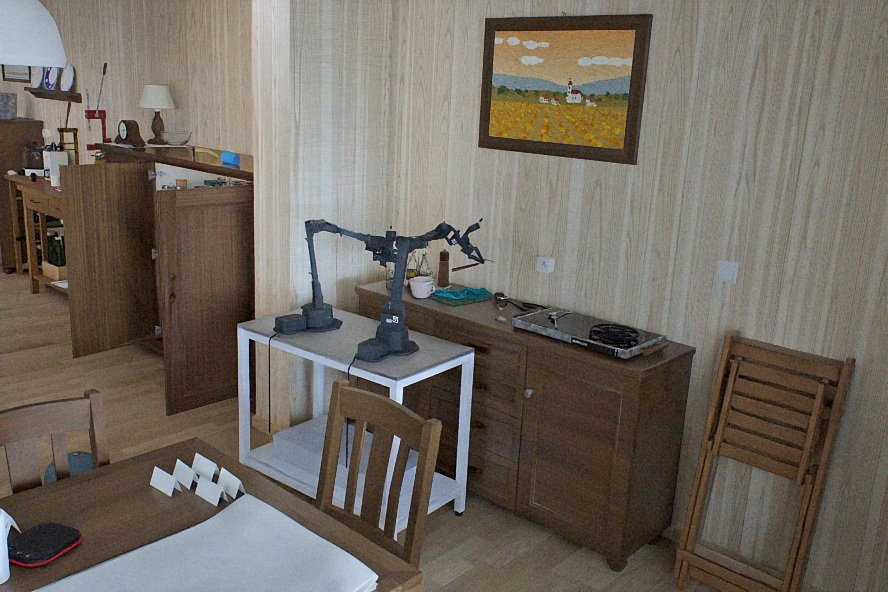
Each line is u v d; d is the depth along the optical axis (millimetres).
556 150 3362
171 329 3802
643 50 3030
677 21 2956
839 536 2842
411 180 4007
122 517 1858
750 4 2772
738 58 2827
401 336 3125
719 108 2899
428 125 3873
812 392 2684
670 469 3154
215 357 4028
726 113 2884
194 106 5248
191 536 1779
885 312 2631
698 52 2920
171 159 4527
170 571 1638
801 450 2701
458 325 3342
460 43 3662
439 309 3416
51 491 1957
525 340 3096
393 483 2159
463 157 3753
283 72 3577
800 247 2781
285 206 3717
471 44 3620
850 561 2830
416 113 3914
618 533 2962
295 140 3644
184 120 5357
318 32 3617
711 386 3082
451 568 3031
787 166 2769
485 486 3393
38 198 6023
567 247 3434
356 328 3414
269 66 3639
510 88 3486
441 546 3172
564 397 3045
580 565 3093
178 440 3971
